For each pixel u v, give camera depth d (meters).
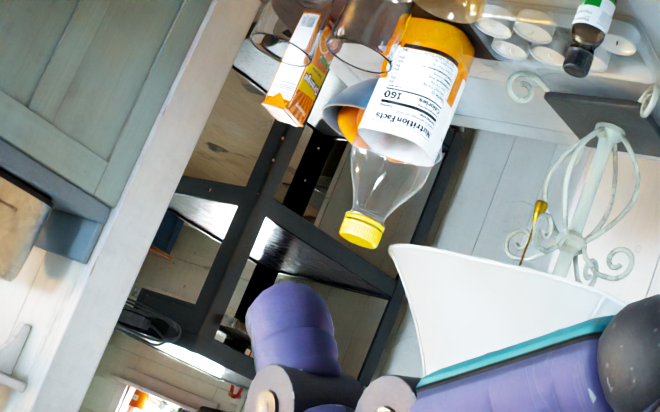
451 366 0.116
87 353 2.323
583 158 3.219
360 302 3.402
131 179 2.343
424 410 0.115
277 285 0.161
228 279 2.754
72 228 2.346
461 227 3.332
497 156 3.369
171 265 6.457
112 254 2.331
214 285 2.743
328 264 3.148
